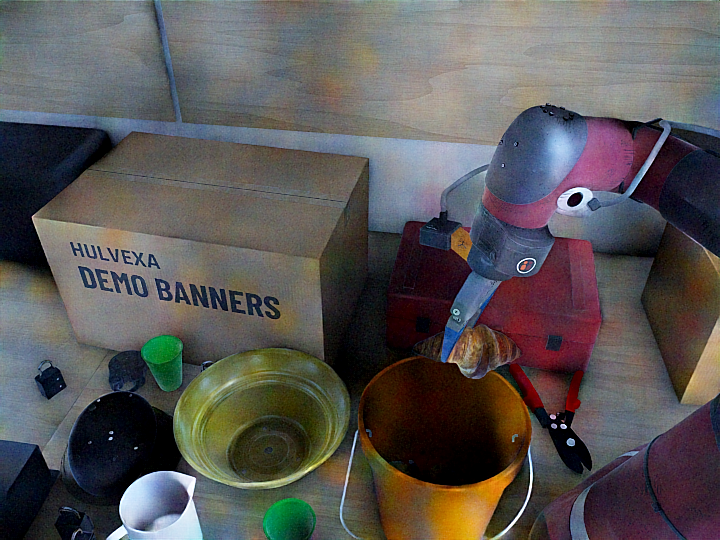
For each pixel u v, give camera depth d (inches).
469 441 45.28
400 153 67.06
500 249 29.29
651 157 27.92
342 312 56.77
